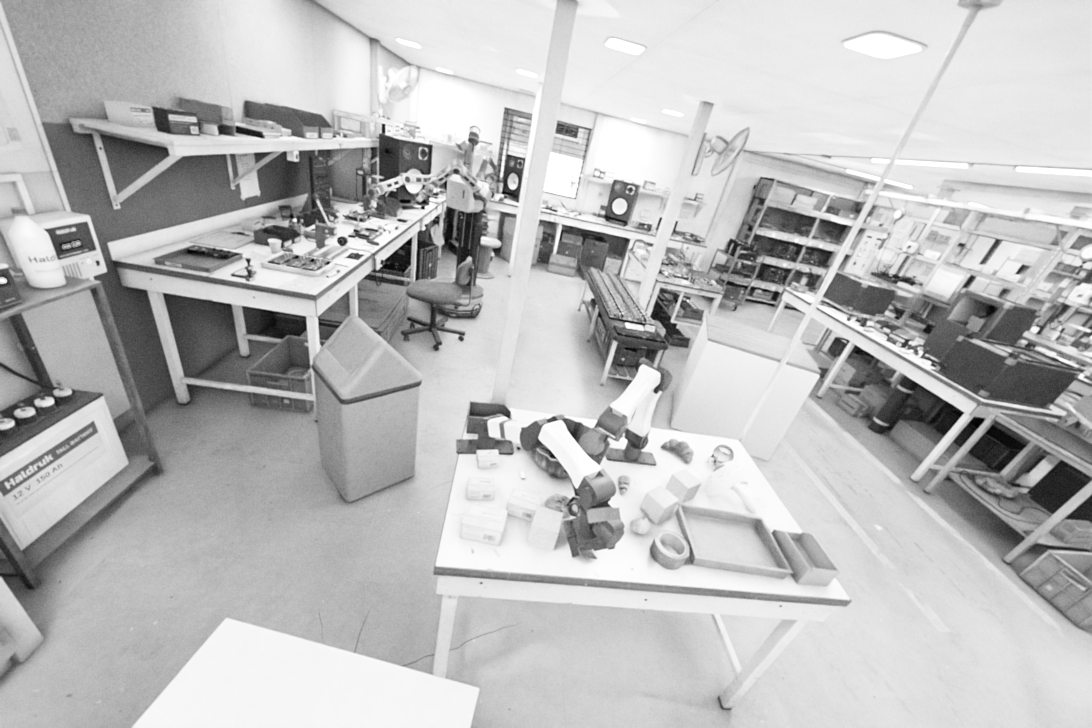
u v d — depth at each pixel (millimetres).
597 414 3221
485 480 1261
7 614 1220
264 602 1578
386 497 2119
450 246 6364
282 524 1871
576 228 7298
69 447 1596
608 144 6727
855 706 1703
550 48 1993
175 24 2082
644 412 1405
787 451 3336
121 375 1690
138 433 2142
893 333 3795
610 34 2301
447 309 4151
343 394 1726
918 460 3669
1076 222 2831
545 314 4876
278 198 3217
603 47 2607
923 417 4135
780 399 2930
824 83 2254
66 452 1588
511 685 1511
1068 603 2390
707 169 6995
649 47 2369
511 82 5390
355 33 4101
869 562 2441
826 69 2025
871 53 1680
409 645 1554
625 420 1190
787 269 7862
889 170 1320
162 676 1329
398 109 5801
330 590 1666
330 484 2117
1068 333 6344
